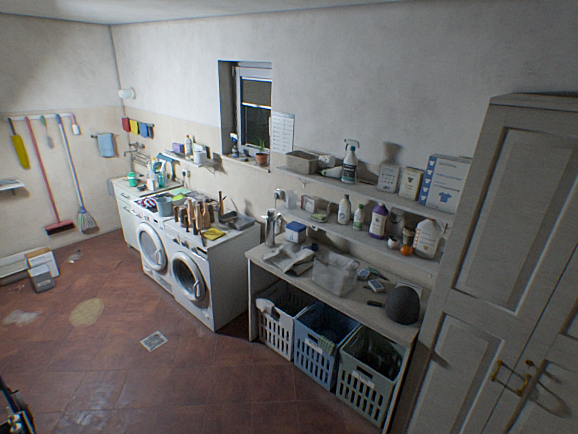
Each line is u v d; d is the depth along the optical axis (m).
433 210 1.633
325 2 1.702
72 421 2.014
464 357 1.473
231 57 2.461
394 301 1.680
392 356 2.328
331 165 2.034
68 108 3.441
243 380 2.324
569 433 1.277
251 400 2.189
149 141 3.709
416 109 1.703
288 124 2.292
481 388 1.467
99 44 3.473
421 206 1.674
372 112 1.866
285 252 2.231
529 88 1.378
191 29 2.659
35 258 3.108
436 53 1.564
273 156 2.492
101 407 2.102
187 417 2.067
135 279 3.327
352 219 2.188
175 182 3.530
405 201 1.728
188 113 3.046
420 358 1.632
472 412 1.532
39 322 2.740
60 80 3.312
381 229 1.918
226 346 2.595
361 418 2.110
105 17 2.835
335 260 2.001
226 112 2.796
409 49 1.636
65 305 2.939
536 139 1.066
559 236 1.102
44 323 2.733
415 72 1.651
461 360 1.487
